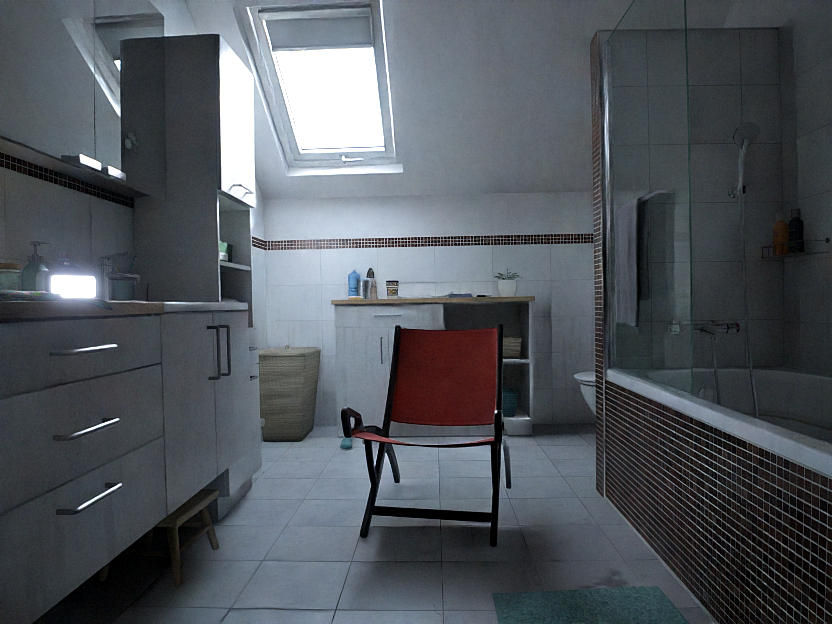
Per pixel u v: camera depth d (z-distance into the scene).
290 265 3.948
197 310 1.660
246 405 2.111
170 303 1.492
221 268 2.411
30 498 0.961
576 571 1.751
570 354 3.886
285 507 2.368
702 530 1.506
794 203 2.261
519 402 3.899
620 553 1.868
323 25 2.890
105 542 1.182
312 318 3.950
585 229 3.871
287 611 1.548
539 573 1.745
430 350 2.582
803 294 2.218
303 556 1.897
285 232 3.952
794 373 2.133
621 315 2.020
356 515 2.266
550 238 3.875
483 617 1.503
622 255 2.011
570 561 1.820
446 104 3.236
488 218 3.895
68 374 1.076
